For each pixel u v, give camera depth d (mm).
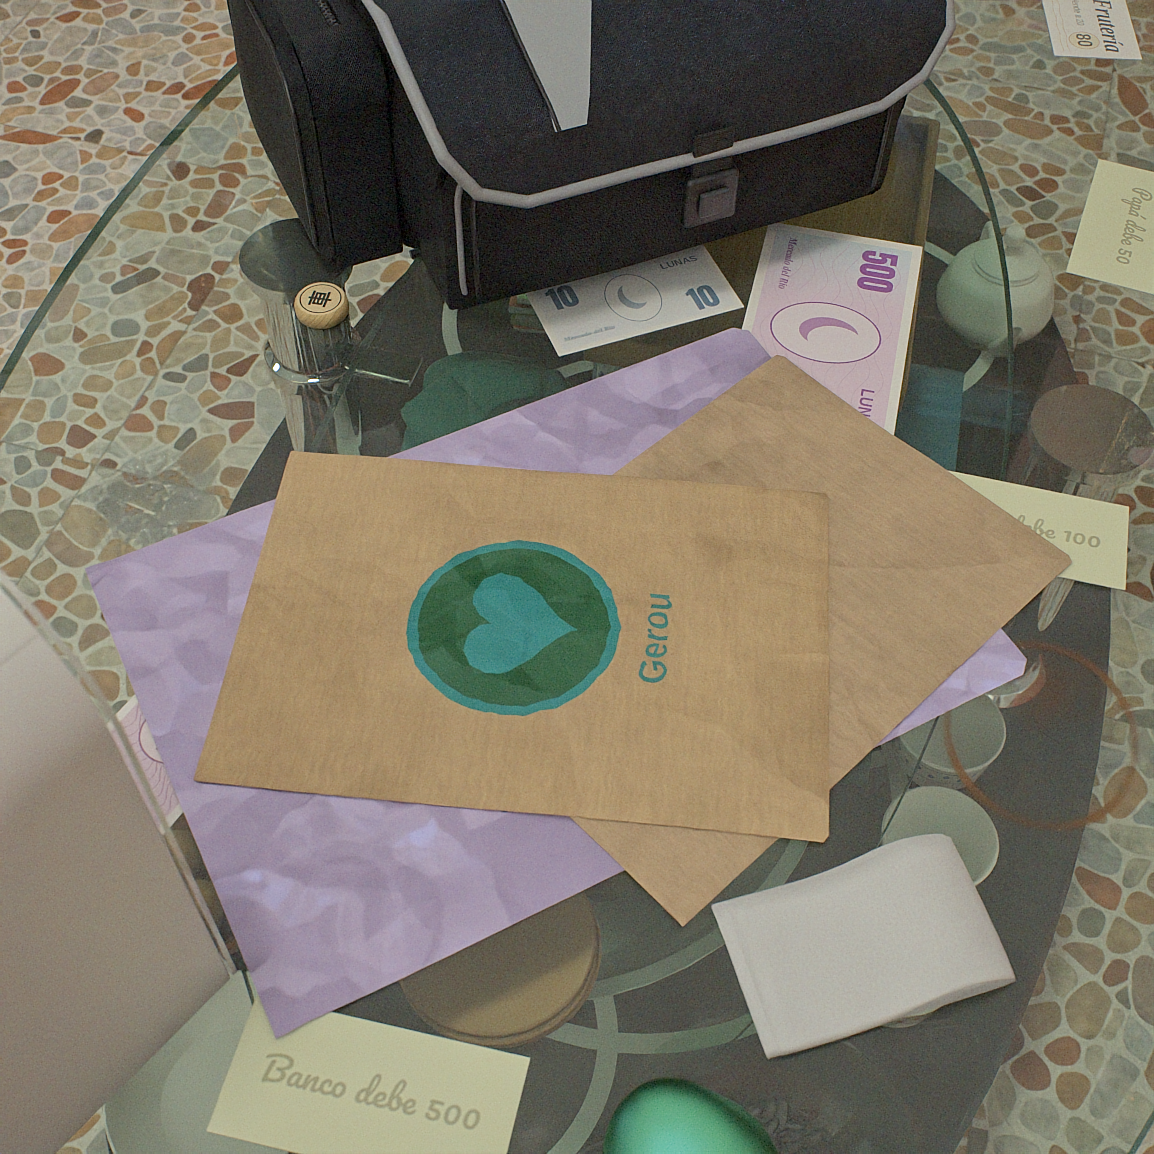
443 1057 542
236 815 601
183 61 1643
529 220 729
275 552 682
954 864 580
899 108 791
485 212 718
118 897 461
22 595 388
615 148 698
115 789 427
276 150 758
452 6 665
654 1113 511
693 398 746
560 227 739
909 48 730
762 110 716
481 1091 534
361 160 742
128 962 489
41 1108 494
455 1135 525
